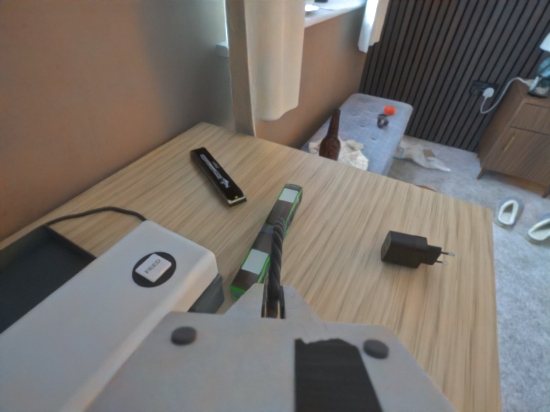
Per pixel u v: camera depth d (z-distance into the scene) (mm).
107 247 382
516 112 1439
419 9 1687
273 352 63
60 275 345
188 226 415
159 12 495
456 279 354
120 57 463
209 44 629
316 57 1200
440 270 364
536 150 1492
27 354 190
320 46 1196
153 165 530
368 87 2113
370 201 464
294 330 73
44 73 379
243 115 620
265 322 76
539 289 1184
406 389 53
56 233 361
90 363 187
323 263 370
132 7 450
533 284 1202
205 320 75
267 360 60
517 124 1466
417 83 1934
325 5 1224
